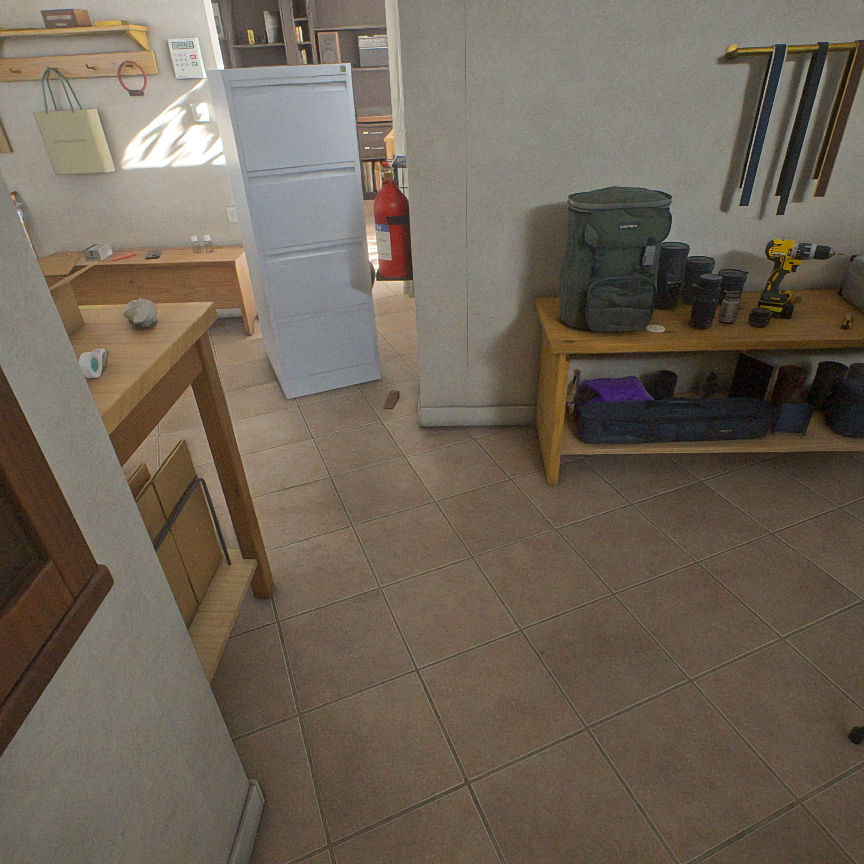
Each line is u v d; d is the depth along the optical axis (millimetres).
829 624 1560
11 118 3134
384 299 3867
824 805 1190
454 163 1940
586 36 1739
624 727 1345
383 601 1691
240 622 1648
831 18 1694
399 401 2690
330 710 1411
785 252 1809
